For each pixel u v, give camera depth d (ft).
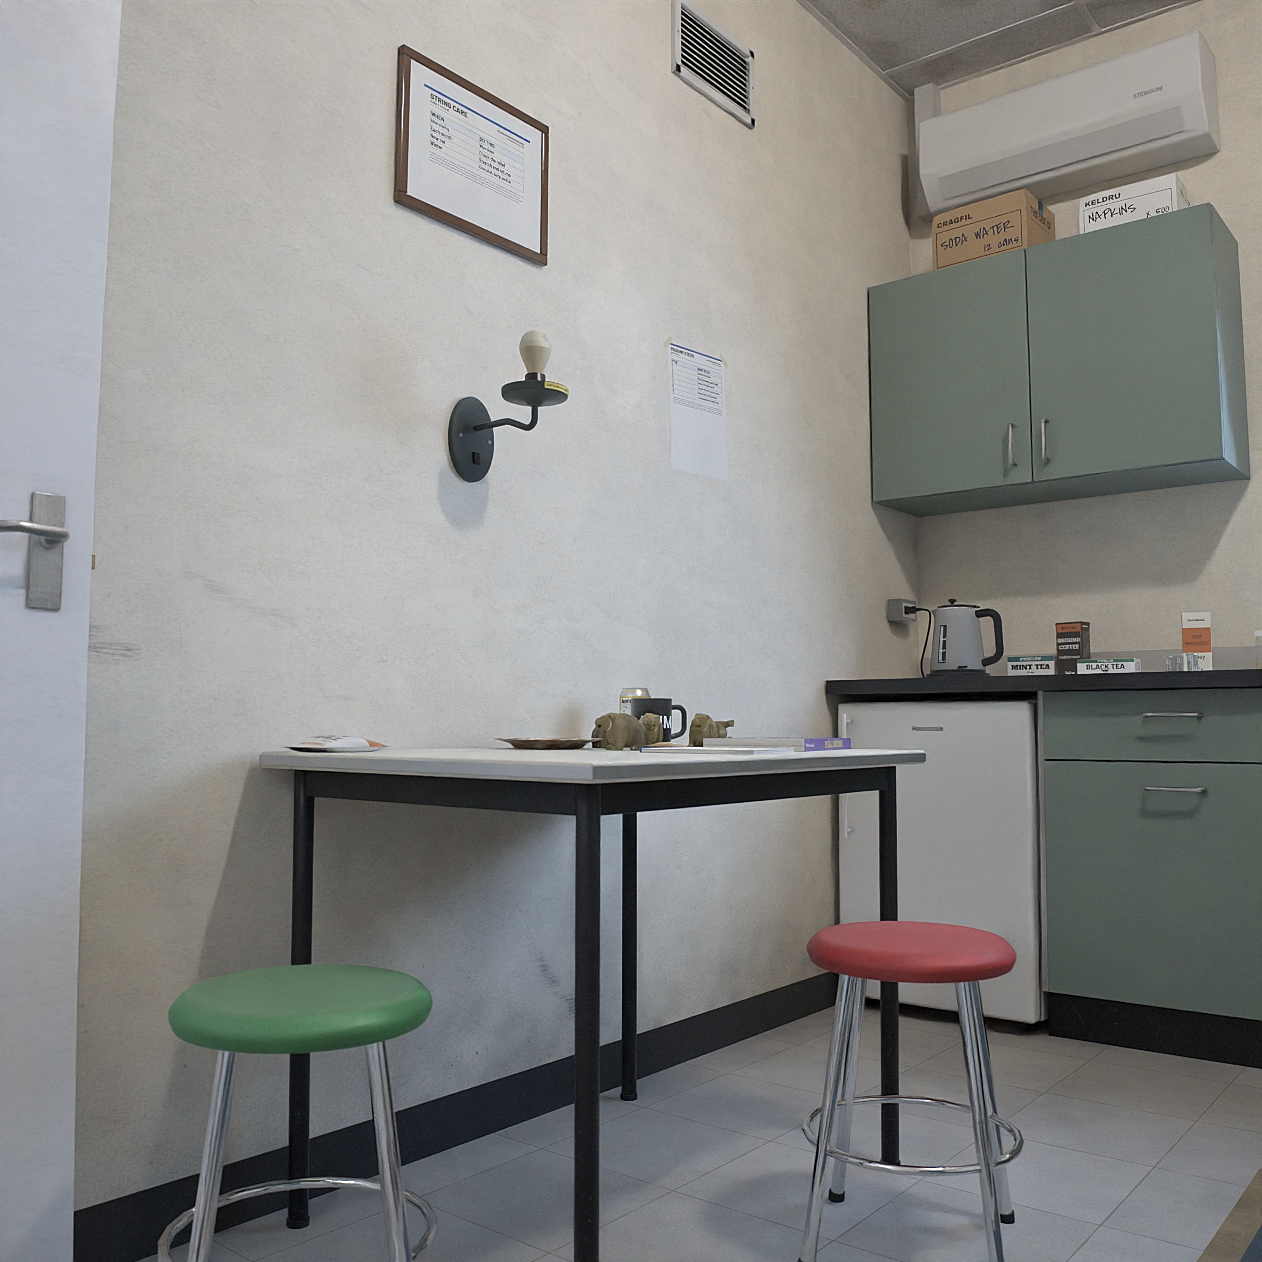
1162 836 8.854
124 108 5.647
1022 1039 9.381
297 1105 5.846
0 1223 4.561
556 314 8.073
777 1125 7.377
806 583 10.542
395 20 7.044
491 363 7.557
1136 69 10.553
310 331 6.462
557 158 8.159
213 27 6.053
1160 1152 6.832
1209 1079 8.245
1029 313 10.630
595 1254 4.601
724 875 9.323
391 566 6.835
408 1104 6.731
